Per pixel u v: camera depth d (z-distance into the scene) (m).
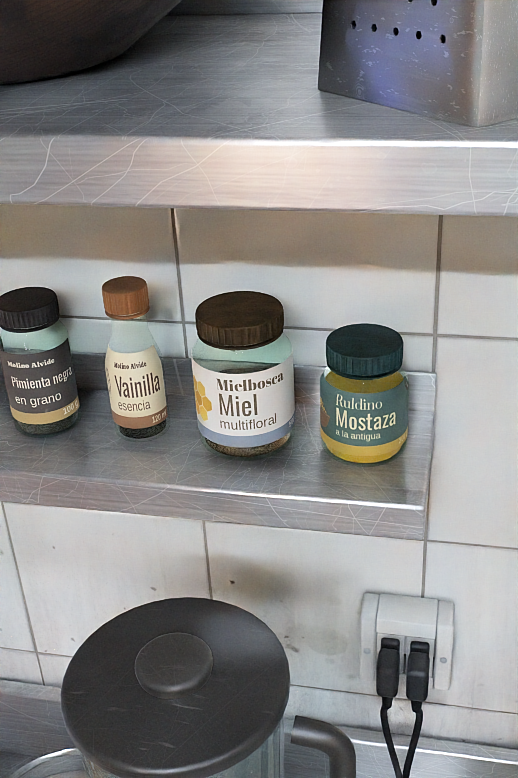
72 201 0.395
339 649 0.920
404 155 0.356
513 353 0.725
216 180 0.377
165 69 0.486
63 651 1.005
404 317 0.729
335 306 0.736
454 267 0.700
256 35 0.558
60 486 0.704
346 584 0.876
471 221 0.680
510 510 0.797
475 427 0.764
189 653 0.605
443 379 0.748
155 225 0.733
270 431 0.691
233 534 0.874
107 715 0.582
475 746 0.927
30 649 1.015
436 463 0.789
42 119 0.407
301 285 0.733
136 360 0.697
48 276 0.776
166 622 0.649
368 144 0.357
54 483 0.703
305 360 0.766
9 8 0.404
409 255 0.703
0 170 0.394
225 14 0.630
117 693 0.596
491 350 0.727
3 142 0.388
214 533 0.879
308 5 0.616
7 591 0.977
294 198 0.374
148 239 0.741
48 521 0.915
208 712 0.580
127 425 0.723
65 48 0.448
